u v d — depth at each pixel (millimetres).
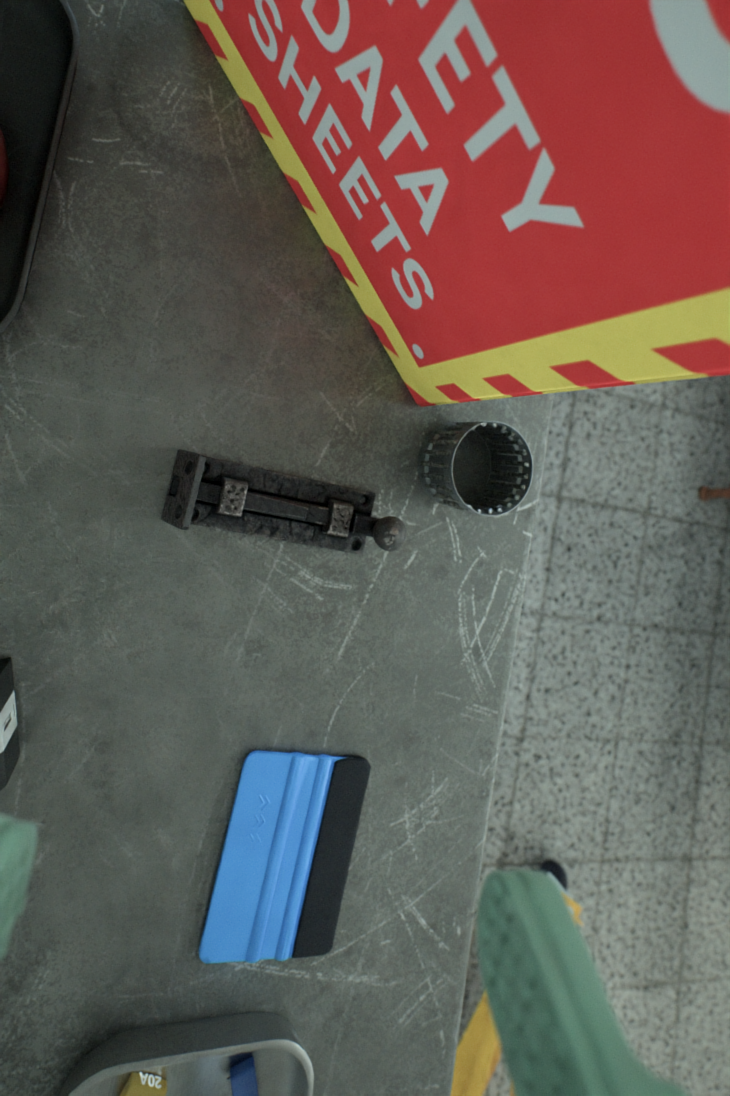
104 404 266
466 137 171
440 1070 310
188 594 276
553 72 135
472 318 222
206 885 274
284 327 295
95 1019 257
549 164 151
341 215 267
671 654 1476
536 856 1326
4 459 252
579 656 1383
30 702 253
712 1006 1475
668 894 1445
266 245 294
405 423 315
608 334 166
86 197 267
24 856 85
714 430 1550
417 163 198
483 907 98
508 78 147
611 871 1392
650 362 159
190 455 264
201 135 285
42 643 255
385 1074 300
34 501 256
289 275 297
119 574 266
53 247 262
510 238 179
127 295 271
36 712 253
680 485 1504
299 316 298
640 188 133
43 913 252
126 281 271
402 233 231
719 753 1517
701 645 1510
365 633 304
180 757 272
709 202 121
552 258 169
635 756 1428
